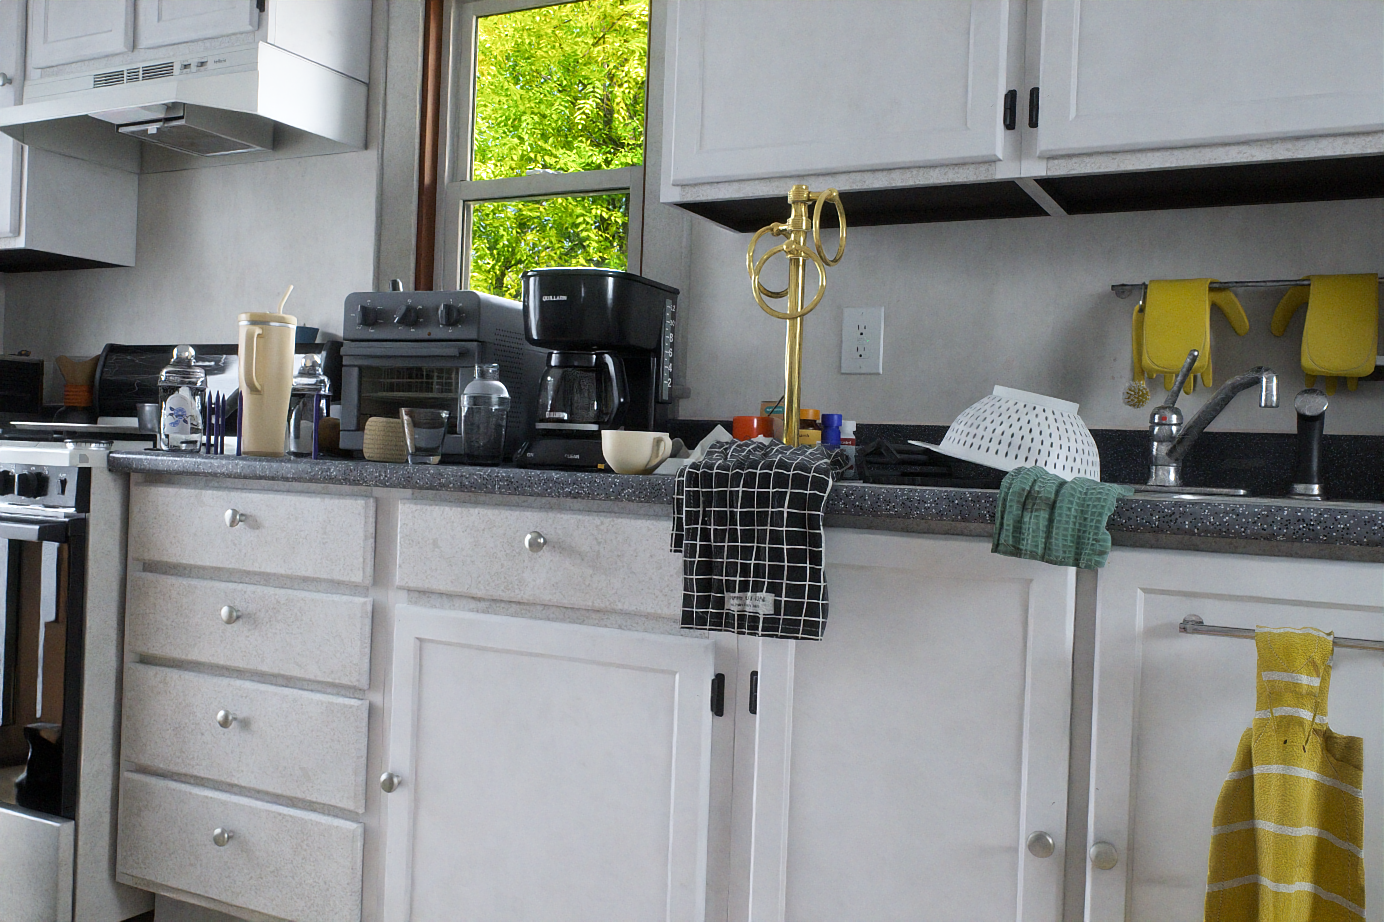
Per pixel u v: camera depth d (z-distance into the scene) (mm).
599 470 1973
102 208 3033
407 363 2158
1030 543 1431
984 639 1504
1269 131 1625
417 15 2685
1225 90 1655
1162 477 1854
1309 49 1609
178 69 2594
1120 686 1425
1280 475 1883
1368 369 1782
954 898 1517
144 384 2942
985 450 1669
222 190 2984
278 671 2042
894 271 2195
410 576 1914
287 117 2561
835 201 1847
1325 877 1293
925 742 1537
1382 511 1292
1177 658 1402
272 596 2050
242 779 2077
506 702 1833
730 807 1676
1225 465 1920
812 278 2267
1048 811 1460
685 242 2361
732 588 1589
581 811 1770
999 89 1792
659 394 2110
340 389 2725
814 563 1548
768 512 1572
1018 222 2094
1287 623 1350
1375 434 1839
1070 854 1468
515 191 2640
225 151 2911
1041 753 1465
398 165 2704
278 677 2069
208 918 2262
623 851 1736
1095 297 2034
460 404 2116
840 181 1924
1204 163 1680
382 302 2180
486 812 1848
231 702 2091
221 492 2109
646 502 1700
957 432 1721
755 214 2252
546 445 1987
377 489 1974
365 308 2176
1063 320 2057
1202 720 1389
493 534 1842
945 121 1833
